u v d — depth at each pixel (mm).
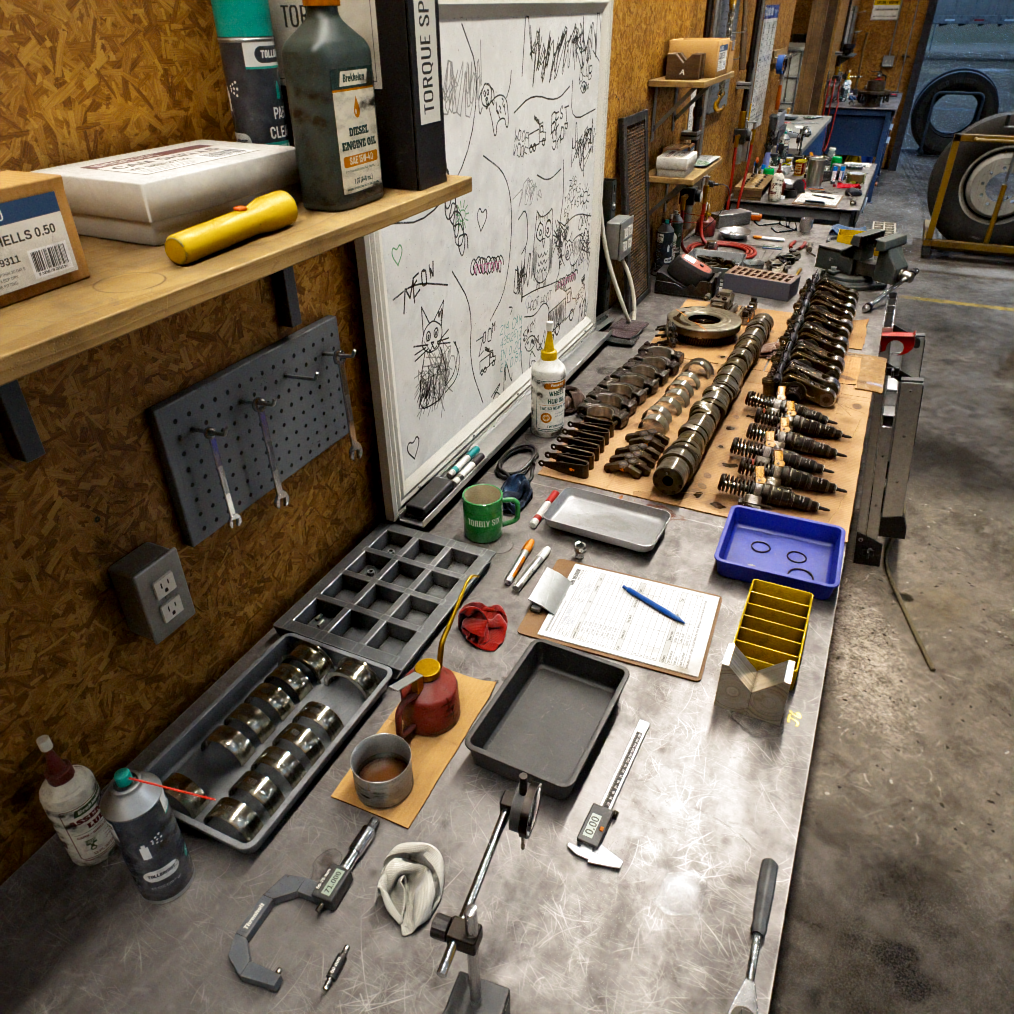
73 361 897
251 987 860
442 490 1613
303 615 1350
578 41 1875
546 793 1057
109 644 1040
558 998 848
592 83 2017
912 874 1908
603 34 1998
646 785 1078
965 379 4386
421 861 973
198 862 986
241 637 1292
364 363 1439
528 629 1343
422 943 899
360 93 860
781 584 1417
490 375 1850
